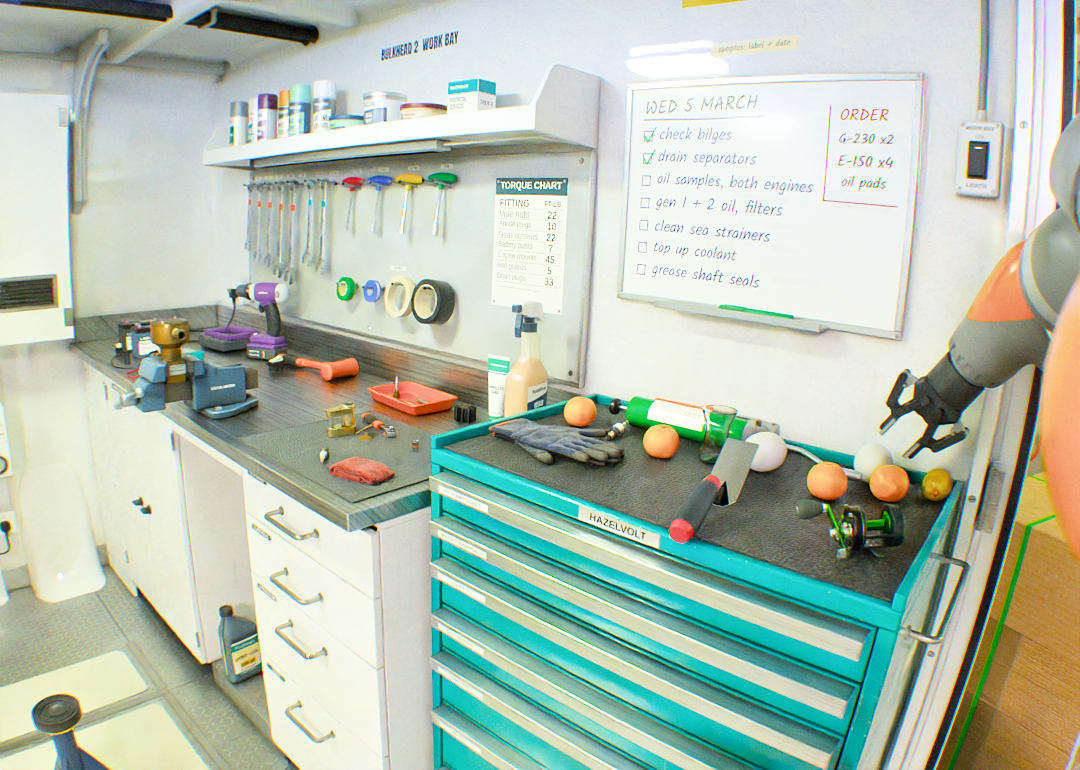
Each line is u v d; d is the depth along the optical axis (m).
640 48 1.293
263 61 2.270
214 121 2.530
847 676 0.713
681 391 1.341
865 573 0.741
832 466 0.952
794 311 1.157
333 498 1.120
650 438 1.114
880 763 1.015
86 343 2.271
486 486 1.079
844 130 1.049
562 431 1.184
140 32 1.863
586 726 1.000
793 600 0.754
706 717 0.850
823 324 1.119
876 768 0.975
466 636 1.110
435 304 1.766
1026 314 0.745
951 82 0.926
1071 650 1.081
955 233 0.961
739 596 0.769
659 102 1.275
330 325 2.110
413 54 1.736
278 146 1.866
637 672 0.878
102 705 1.706
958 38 0.905
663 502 0.947
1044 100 0.834
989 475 0.918
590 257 1.436
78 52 2.040
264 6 1.657
